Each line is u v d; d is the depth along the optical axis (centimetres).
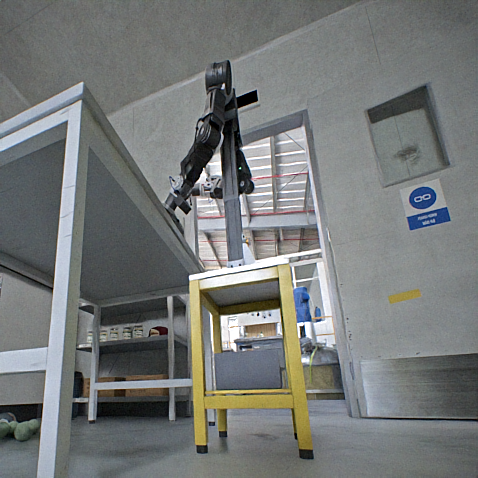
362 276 188.2
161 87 306.0
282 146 858.5
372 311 181.5
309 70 249.1
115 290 182.4
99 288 178.5
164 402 231.9
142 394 206.5
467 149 173.9
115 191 94.6
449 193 173.9
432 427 126.6
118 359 257.5
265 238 1395.4
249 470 62.2
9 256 135.1
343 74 236.4
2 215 105.6
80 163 62.0
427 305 168.4
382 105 205.0
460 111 179.6
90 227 114.3
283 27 258.1
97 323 196.2
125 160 82.2
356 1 242.0
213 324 121.9
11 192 93.9
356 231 195.5
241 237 107.0
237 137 129.3
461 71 183.6
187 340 232.1
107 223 111.9
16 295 198.4
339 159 211.0
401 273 177.9
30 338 205.9
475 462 64.7
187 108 292.2
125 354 255.9
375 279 184.2
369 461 67.8
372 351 177.3
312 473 58.8
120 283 171.4
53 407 49.0
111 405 249.6
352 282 190.5
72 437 120.5
